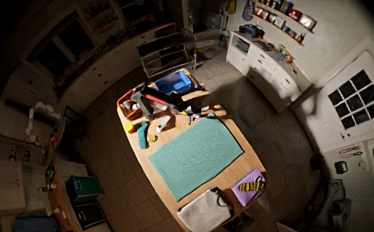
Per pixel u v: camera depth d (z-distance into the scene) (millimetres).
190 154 937
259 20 1050
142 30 1377
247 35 1344
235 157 925
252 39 1313
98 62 1380
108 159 1855
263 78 1702
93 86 1763
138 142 958
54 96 1133
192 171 912
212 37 2136
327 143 1339
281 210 1618
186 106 752
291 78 1137
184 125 986
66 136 1852
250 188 813
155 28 1445
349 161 837
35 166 685
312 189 1642
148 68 1948
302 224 1401
